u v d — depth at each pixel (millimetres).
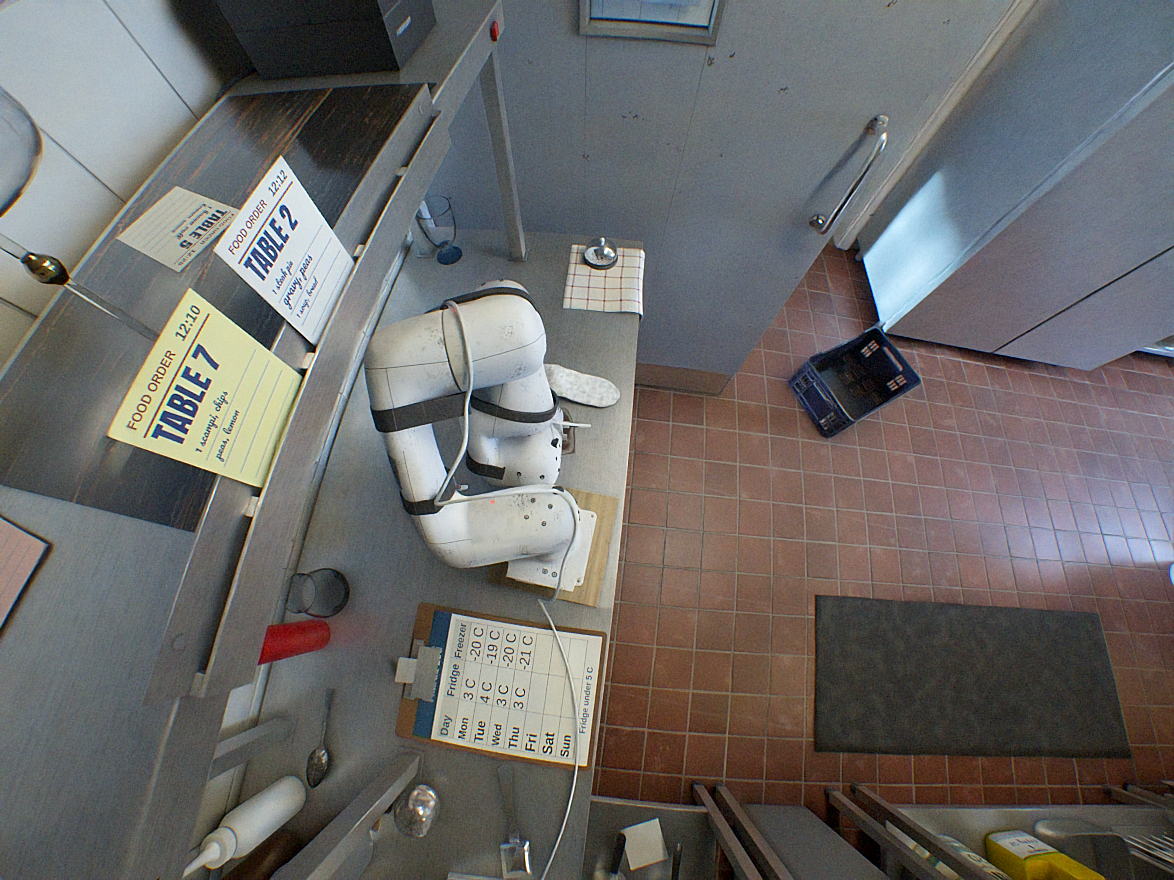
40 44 237
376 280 292
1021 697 1268
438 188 924
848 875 821
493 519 402
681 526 1569
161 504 197
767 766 1239
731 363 1511
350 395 794
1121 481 1592
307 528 692
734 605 1455
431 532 385
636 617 1447
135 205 300
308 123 334
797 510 1581
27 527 193
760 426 1720
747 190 823
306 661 601
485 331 325
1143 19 736
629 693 1348
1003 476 1614
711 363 1535
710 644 1404
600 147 783
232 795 513
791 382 1749
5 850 134
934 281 1452
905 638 1374
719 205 875
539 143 789
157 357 142
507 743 559
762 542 1538
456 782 539
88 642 170
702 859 993
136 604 178
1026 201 1057
